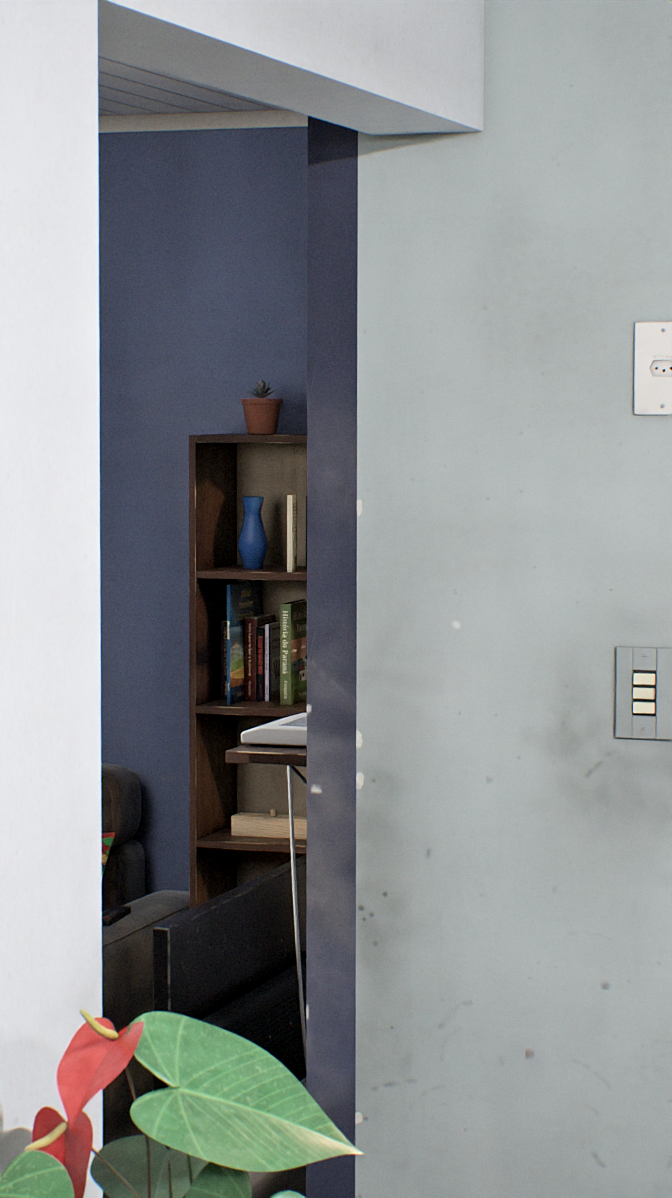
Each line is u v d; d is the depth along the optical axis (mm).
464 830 3612
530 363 3540
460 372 3570
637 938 3547
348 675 3648
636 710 3514
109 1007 6158
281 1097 2144
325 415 3633
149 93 6264
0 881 2217
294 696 6528
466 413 3571
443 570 3596
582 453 3526
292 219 6627
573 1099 3590
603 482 3520
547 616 3556
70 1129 2068
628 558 3516
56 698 2312
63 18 2291
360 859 3661
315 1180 3713
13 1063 2249
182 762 6816
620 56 3475
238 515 6714
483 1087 3628
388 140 3580
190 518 6458
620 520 3516
